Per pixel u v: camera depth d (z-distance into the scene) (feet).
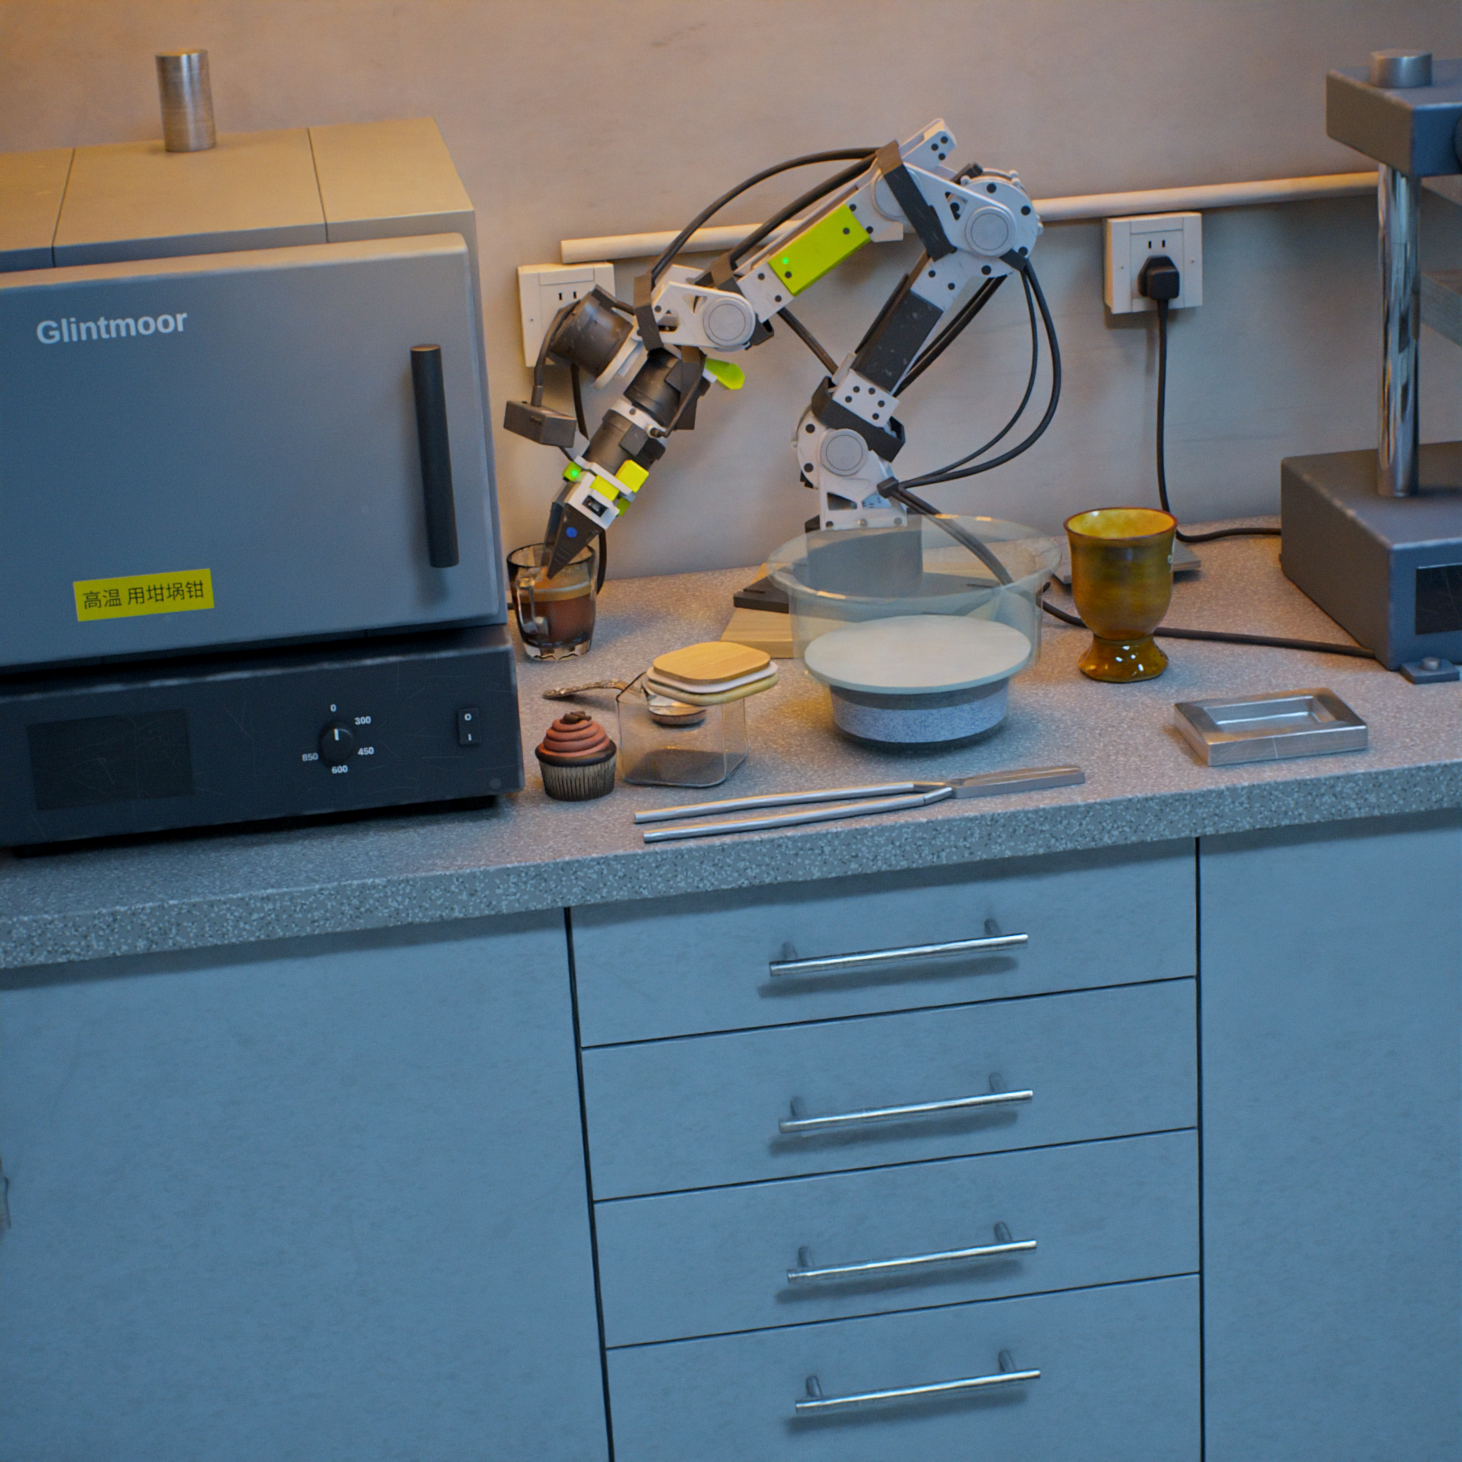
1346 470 9.645
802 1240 8.687
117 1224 8.376
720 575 10.265
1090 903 8.500
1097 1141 8.733
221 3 9.559
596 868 8.121
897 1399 8.721
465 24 9.685
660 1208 8.594
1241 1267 8.918
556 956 8.322
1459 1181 8.936
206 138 9.107
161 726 8.146
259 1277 8.483
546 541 9.667
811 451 9.499
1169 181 10.160
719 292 9.331
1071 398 10.337
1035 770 8.402
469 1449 8.738
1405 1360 9.095
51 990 8.147
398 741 8.256
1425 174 8.738
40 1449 8.547
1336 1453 9.159
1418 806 8.407
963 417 10.304
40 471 7.862
